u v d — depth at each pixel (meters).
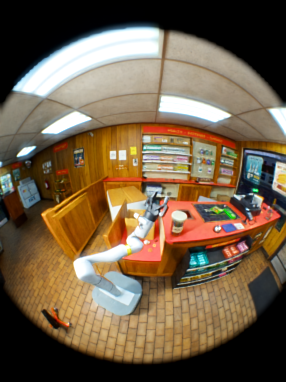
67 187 2.762
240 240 0.641
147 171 2.408
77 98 0.569
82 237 1.302
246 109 0.355
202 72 0.209
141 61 0.215
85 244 1.353
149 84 0.552
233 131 1.206
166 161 2.116
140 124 1.933
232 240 0.633
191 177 2.375
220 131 1.540
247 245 0.576
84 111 0.962
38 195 2.882
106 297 0.553
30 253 0.802
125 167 2.397
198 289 0.736
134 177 2.500
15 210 1.171
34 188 2.625
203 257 0.642
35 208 2.384
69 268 0.951
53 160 2.393
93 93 0.584
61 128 1.253
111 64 0.213
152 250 0.857
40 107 0.331
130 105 1.058
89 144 2.186
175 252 0.713
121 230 1.011
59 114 0.736
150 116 1.526
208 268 0.638
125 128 1.994
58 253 1.133
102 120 1.533
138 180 2.209
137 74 0.388
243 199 0.813
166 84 0.525
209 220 0.790
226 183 2.295
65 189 2.620
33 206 2.500
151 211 0.499
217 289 0.625
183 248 0.686
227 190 2.384
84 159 2.369
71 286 0.687
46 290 0.405
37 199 2.818
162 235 0.825
